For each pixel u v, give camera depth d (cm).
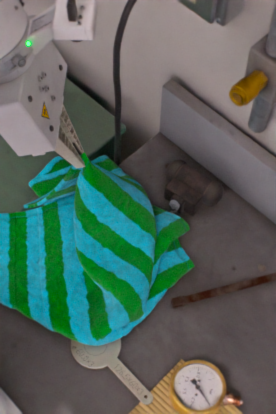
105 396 87.5
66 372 88.9
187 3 81.2
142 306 89.5
